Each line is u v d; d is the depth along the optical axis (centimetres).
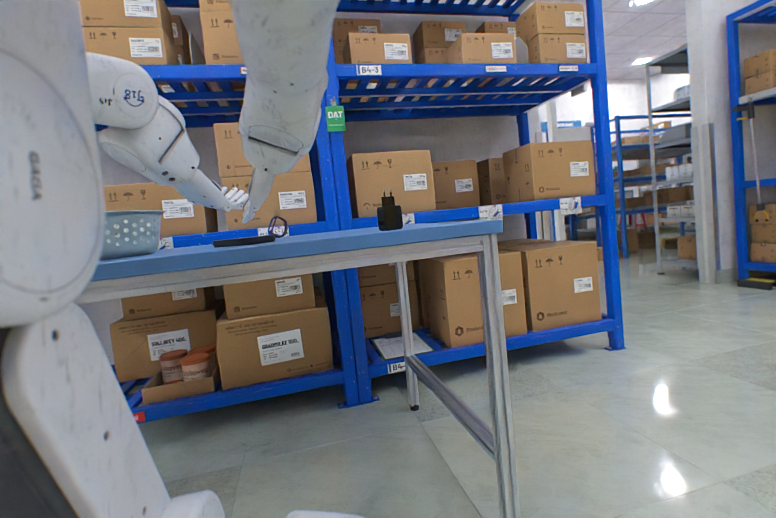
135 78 50.8
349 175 172.6
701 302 258.9
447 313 174.1
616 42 596.7
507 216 259.0
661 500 96.2
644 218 762.7
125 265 63.8
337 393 175.7
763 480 99.3
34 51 22.7
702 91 297.7
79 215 25.3
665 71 356.7
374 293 202.1
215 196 69.6
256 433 147.9
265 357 155.7
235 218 150.6
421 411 151.9
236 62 148.5
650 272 373.3
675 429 124.2
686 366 167.6
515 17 244.3
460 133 248.8
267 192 65.2
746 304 244.9
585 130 496.0
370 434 139.3
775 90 266.7
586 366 177.7
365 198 162.9
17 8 21.7
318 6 27.6
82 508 28.6
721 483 99.7
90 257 25.9
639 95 800.4
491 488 106.2
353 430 143.0
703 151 301.8
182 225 146.3
